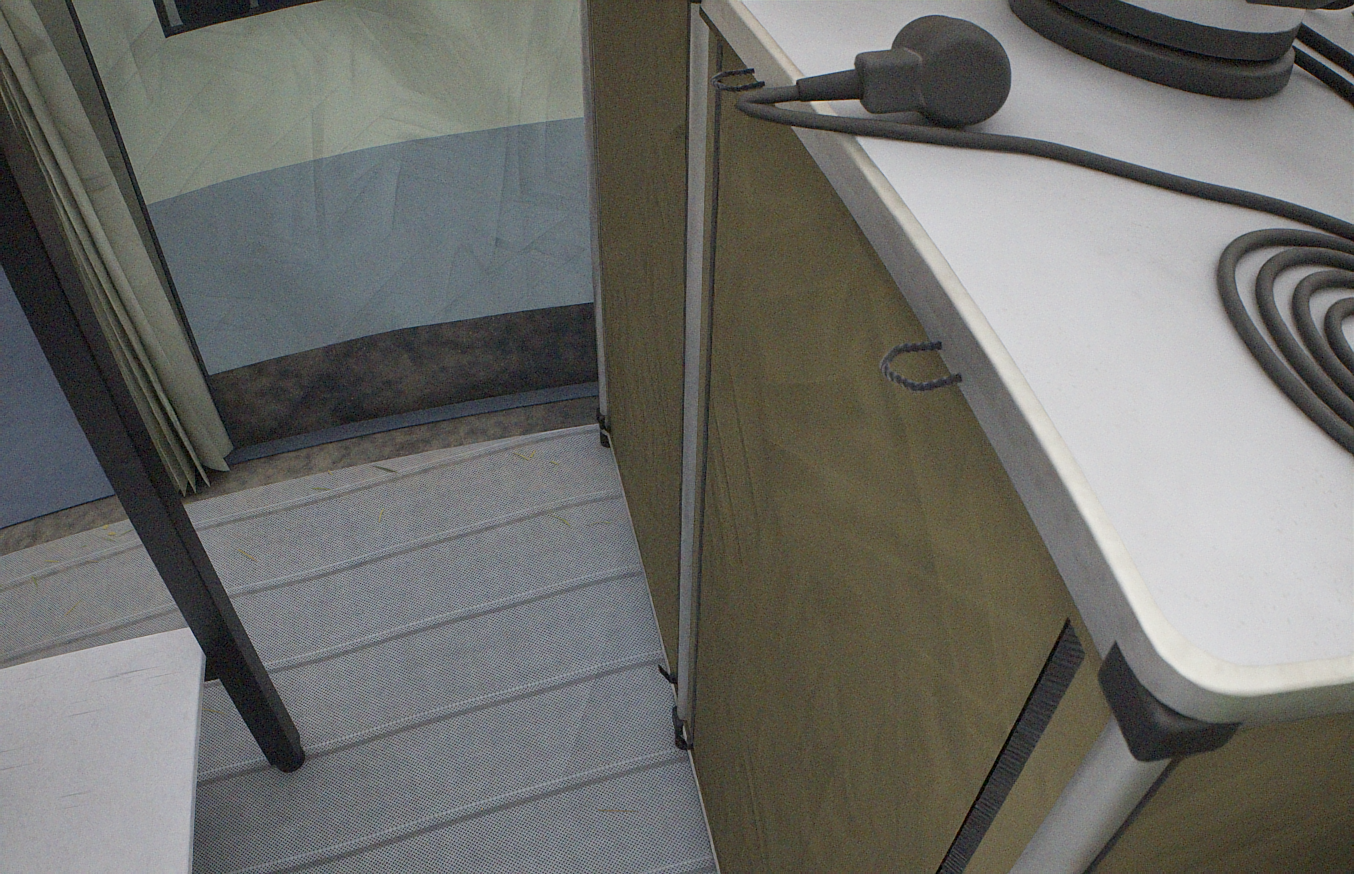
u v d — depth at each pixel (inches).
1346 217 12.02
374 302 47.54
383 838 42.93
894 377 11.33
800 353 17.84
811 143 13.86
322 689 46.21
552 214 44.76
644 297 32.88
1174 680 8.24
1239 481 9.18
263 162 38.79
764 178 17.14
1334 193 12.36
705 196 21.70
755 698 28.19
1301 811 12.54
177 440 49.95
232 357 47.93
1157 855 12.79
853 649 18.62
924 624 14.86
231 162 38.31
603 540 49.69
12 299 62.85
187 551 31.68
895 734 17.15
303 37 33.65
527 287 48.45
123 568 49.93
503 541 49.79
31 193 19.73
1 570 50.42
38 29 28.98
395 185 41.75
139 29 31.24
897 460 14.50
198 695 35.43
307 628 47.76
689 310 25.12
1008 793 13.11
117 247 39.18
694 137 20.46
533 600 48.14
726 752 34.49
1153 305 10.47
